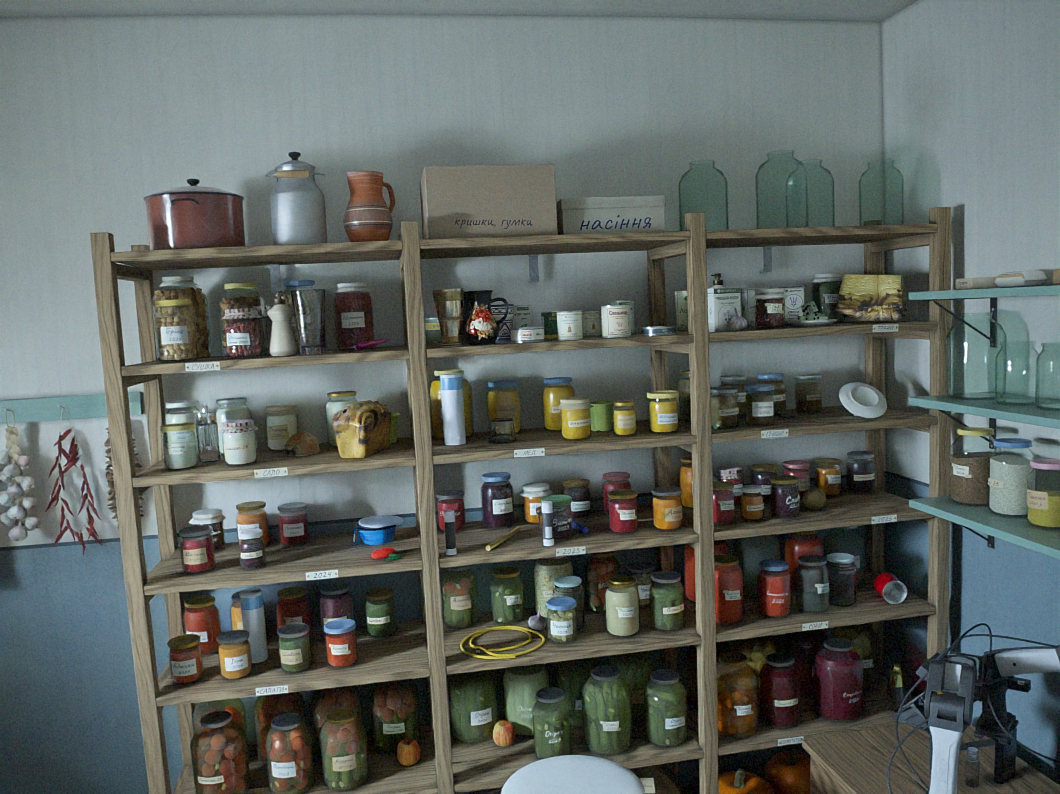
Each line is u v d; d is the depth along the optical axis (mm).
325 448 2504
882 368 2871
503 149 2656
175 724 2651
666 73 2721
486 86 2628
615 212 2396
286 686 2270
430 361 2681
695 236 2345
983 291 2063
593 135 2700
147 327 2455
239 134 2517
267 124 2528
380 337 2647
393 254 2364
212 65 2485
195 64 2477
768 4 2623
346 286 2458
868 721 2615
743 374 2866
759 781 2691
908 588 2903
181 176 2501
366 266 2619
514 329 2375
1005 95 2294
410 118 2598
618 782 2008
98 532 2557
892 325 2475
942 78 2547
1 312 2450
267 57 2510
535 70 2649
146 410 2476
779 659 2634
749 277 2836
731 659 2586
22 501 2462
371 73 2566
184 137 2491
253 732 2696
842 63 2821
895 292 2536
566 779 2028
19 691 2560
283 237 2270
